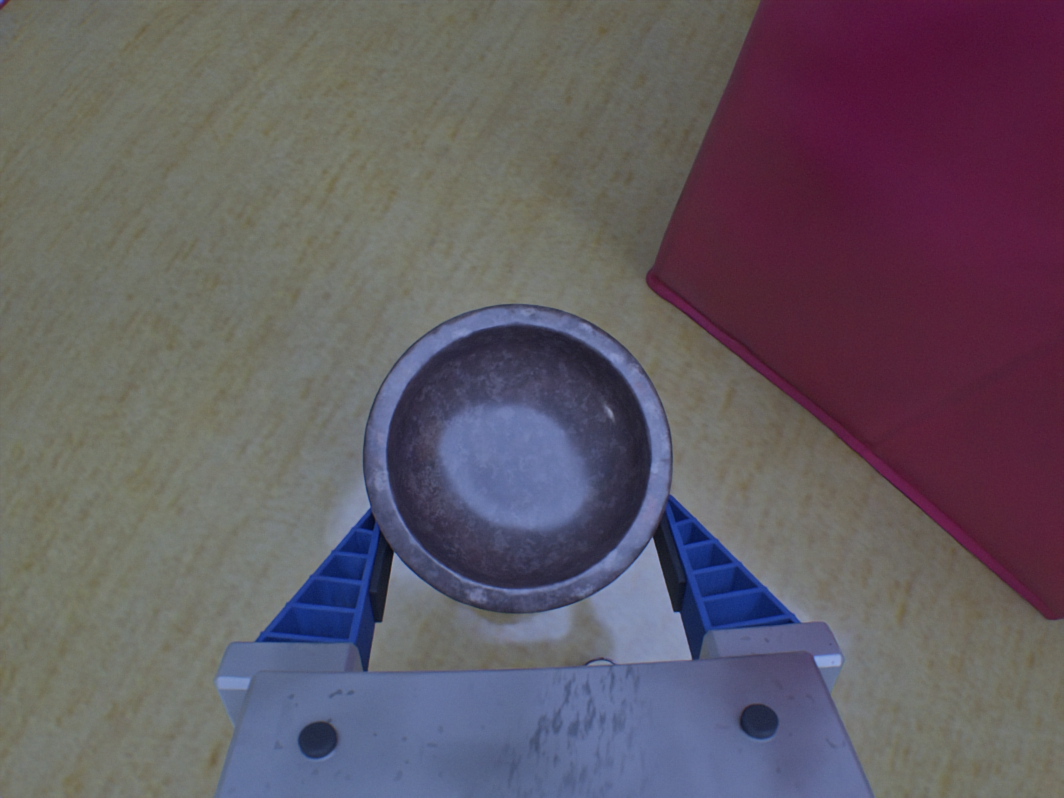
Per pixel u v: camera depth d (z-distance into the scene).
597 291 0.352
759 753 0.102
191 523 0.303
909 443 0.295
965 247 0.196
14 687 0.273
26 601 0.286
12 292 0.337
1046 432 0.228
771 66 0.200
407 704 0.110
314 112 0.383
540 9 0.418
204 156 0.370
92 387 0.322
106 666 0.279
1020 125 0.156
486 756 0.102
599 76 0.401
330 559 0.162
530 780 0.099
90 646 0.282
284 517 0.307
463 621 0.296
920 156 0.186
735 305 0.311
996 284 0.197
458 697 0.112
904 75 0.170
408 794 0.096
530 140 0.382
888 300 0.238
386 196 0.365
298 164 0.370
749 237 0.267
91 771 0.264
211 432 0.318
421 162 0.374
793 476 0.324
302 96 0.386
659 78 0.403
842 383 0.299
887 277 0.229
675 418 0.331
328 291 0.345
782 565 0.310
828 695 0.112
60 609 0.286
